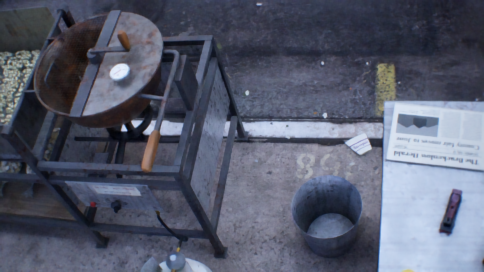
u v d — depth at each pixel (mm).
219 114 2505
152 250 2645
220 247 2505
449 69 2891
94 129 2638
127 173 2079
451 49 2962
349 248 2436
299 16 3313
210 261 2558
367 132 2778
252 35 3298
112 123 2069
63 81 2072
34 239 2804
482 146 1720
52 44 2213
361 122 2817
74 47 2269
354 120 2832
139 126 2308
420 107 1849
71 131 2442
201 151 2279
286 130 2879
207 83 2357
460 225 1602
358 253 2440
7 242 2824
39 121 2242
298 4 3371
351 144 2738
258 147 2855
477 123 1770
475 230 1583
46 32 2399
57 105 2006
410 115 1839
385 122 1854
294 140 2836
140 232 2502
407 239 1614
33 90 2087
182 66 2059
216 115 2463
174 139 2325
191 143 2202
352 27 3185
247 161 2821
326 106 2913
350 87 2951
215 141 2454
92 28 2265
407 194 1695
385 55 3026
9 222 2893
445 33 3032
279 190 2695
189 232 2445
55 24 2289
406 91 2867
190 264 2198
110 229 2532
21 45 2495
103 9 3710
